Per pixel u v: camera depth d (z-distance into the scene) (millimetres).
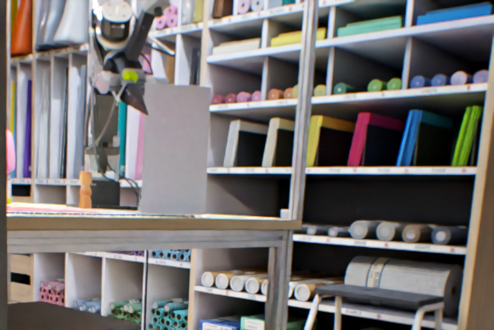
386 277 2699
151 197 1261
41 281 4114
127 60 1263
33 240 987
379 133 2669
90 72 1512
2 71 484
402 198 3160
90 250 1050
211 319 3329
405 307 2699
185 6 3115
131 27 1272
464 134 2360
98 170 1661
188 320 3303
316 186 3460
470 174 2369
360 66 2830
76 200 3874
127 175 3493
